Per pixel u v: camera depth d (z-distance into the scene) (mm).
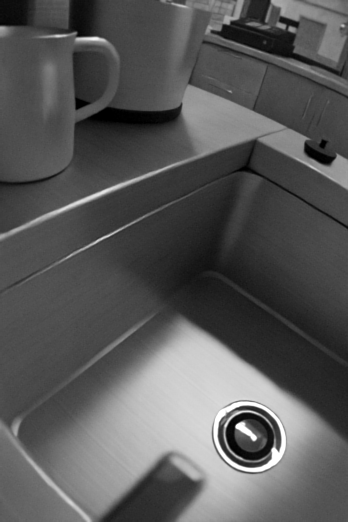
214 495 271
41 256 203
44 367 283
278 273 434
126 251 286
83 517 85
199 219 375
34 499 85
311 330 437
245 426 329
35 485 88
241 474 291
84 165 240
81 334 306
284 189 378
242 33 1693
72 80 197
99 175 233
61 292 242
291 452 316
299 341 437
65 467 263
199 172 309
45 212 191
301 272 410
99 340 346
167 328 410
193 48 295
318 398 373
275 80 1669
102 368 351
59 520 82
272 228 411
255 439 319
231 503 266
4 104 169
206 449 306
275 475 294
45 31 195
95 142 272
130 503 53
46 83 174
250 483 284
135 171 248
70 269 236
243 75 1769
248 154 381
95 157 252
